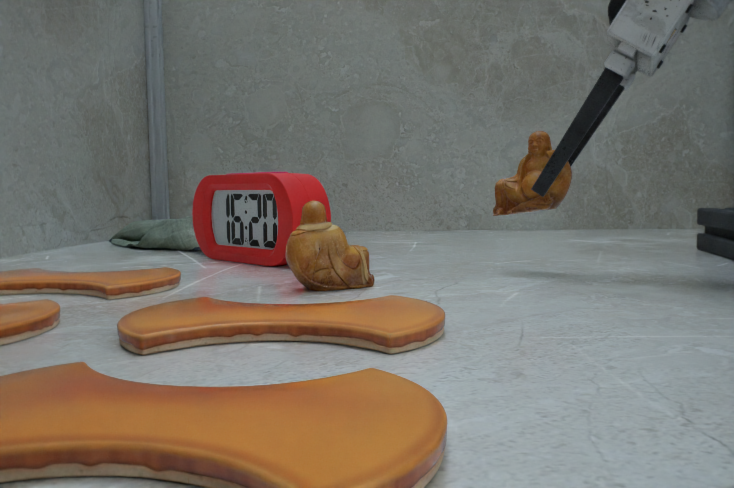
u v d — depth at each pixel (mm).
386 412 177
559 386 230
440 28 969
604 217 958
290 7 997
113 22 922
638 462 167
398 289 447
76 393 197
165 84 1034
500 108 966
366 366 260
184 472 158
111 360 275
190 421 172
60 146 801
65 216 811
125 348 292
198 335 295
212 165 1034
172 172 1045
